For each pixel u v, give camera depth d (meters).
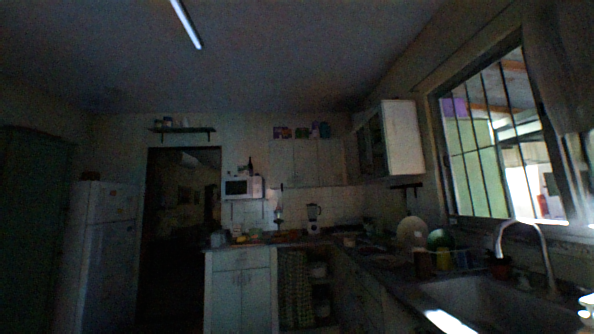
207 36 1.539
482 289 0.965
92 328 1.850
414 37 1.658
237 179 2.325
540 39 0.822
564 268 0.819
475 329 0.625
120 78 1.979
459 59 1.266
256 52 1.731
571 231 0.824
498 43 1.067
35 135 1.635
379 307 1.139
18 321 1.494
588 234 0.778
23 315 1.523
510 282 0.930
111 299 2.061
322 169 2.523
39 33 1.436
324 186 2.595
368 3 1.344
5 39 1.471
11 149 1.484
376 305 1.176
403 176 1.739
